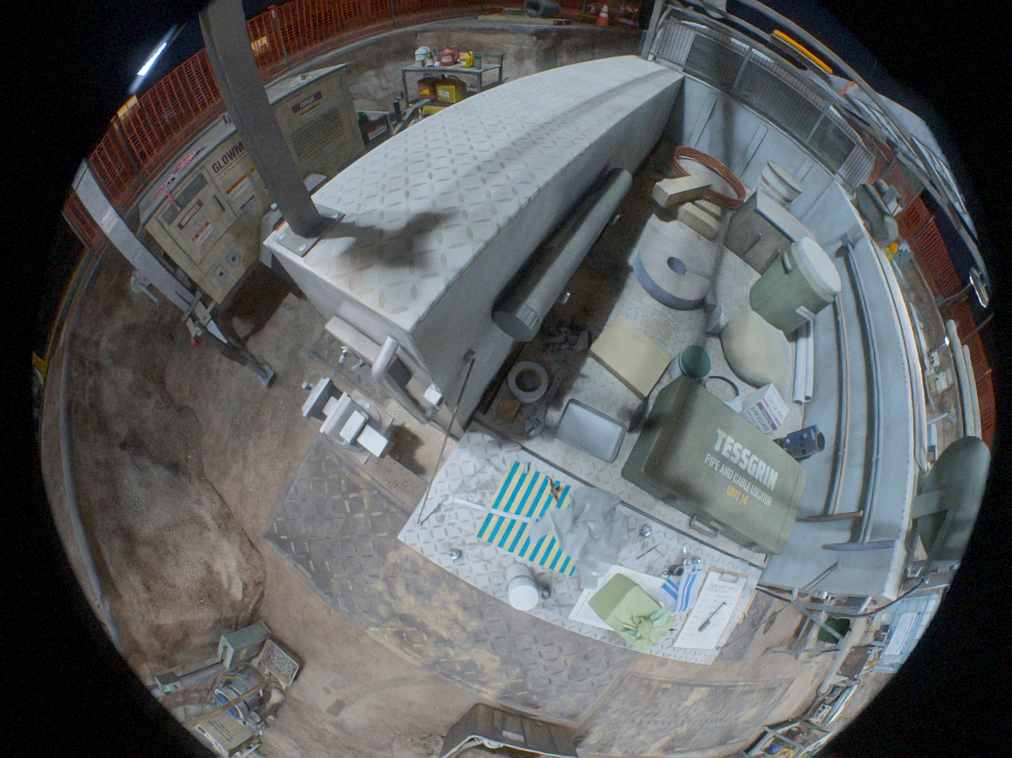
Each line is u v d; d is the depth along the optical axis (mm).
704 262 1212
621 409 952
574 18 3353
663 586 749
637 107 658
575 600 744
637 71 914
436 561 769
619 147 756
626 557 794
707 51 886
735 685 1065
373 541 1487
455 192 431
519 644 1322
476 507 822
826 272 722
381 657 1214
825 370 927
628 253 1182
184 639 466
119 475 659
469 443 894
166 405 1520
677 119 1473
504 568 773
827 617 934
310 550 1418
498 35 2252
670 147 1633
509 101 589
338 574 1388
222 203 1046
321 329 1922
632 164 1163
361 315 413
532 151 488
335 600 1322
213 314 1433
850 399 706
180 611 543
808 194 1228
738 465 751
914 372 425
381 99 2889
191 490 1269
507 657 1284
